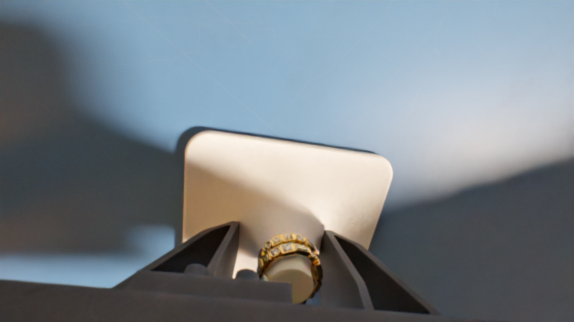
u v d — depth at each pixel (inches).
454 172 4.23
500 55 3.59
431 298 5.28
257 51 3.36
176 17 3.16
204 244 3.26
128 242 4.29
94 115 3.51
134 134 3.64
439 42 3.47
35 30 3.11
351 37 3.38
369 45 3.43
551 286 5.40
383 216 4.45
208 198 3.91
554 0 3.38
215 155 3.69
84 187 3.88
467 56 3.57
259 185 3.74
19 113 3.44
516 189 4.44
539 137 4.10
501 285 5.28
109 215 4.08
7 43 3.13
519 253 4.99
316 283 3.07
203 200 3.93
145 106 3.51
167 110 3.55
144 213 4.11
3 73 3.25
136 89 3.43
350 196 4.03
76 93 3.39
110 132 3.61
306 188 3.79
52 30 3.12
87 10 3.07
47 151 3.65
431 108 3.80
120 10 3.09
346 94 3.64
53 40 3.16
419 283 5.10
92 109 3.48
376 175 3.99
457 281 5.15
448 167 4.19
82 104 3.45
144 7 3.10
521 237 4.85
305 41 3.35
